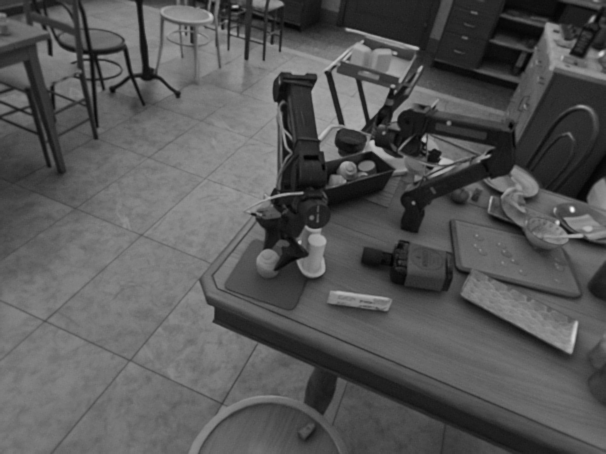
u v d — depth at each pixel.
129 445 1.461
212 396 1.631
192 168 2.712
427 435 1.646
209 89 3.585
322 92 3.893
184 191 2.527
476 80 4.764
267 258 1.061
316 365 1.087
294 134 1.012
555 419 0.916
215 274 1.072
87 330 1.759
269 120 3.343
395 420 1.672
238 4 4.009
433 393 0.928
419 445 1.613
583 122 2.499
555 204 1.569
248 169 2.797
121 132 2.894
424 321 1.061
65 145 2.687
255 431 1.098
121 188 2.460
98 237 2.150
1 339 1.676
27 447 1.412
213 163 2.789
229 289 1.039
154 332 1.799
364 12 5.305
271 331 1.060
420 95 4.194
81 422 1.493
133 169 2.610
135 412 1.545
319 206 0.949
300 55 4.513
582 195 2.988
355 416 1.659
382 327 1.027
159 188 2.512
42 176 2.433
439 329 1.050
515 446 0.996
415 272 1.099
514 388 0.957
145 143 2.840
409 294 1.122
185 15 3.450
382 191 1.457
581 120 2.497
